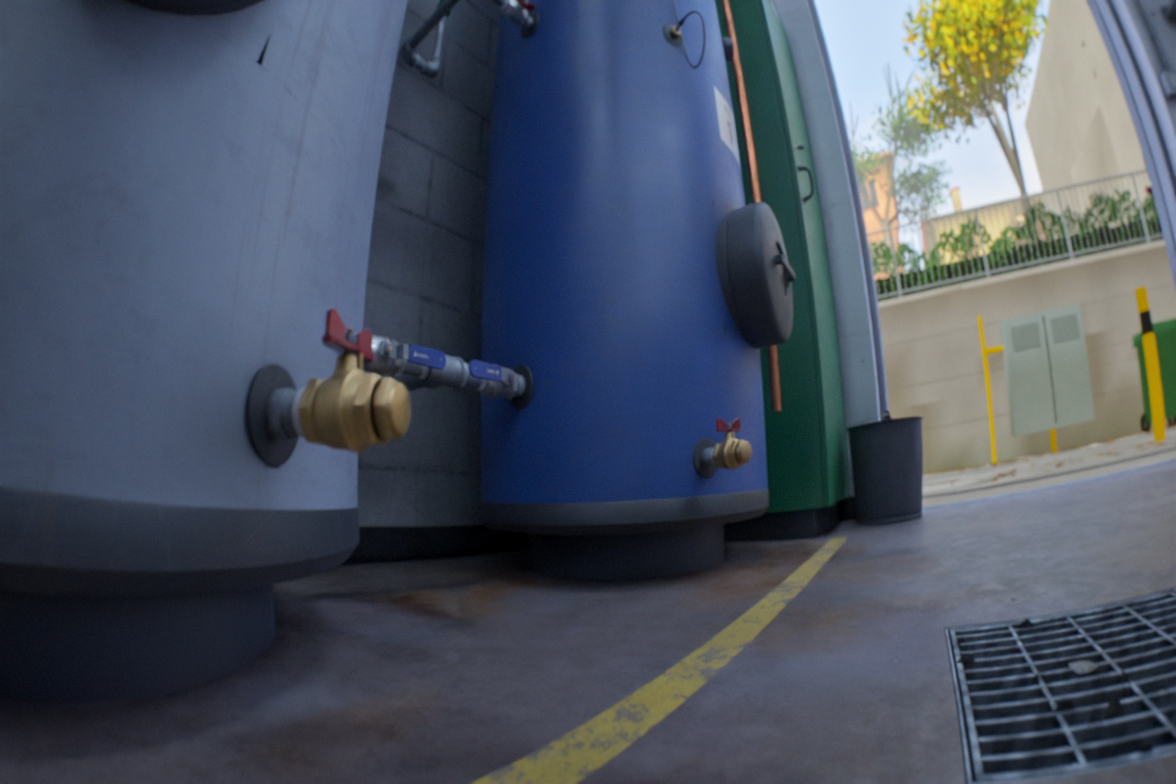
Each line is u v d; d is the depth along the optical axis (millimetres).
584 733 326
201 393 244
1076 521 658
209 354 252
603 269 953
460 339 1479
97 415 172
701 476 915
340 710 320
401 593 804
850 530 1367
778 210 1485
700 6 1172
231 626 345
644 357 926
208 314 251
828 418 1392
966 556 682
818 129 1909
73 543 149
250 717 267
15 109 118
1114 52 1148
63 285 154
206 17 231
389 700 357
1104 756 139
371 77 464
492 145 1223
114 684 209
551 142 1030
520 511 953
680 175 1007
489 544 1472
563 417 931
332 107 381
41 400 140
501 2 1038
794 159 1463
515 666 473
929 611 477
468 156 1569
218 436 256
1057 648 280
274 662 385
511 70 1161
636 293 944
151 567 194
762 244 966
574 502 902
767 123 1530
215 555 241
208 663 304
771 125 1520
